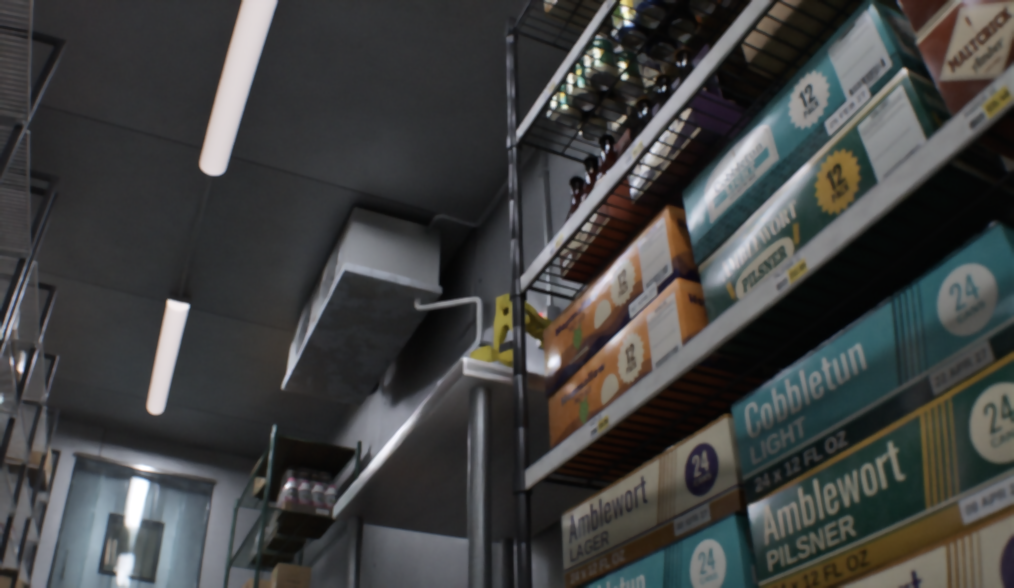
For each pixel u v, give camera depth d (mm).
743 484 952
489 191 3297
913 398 736
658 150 1344
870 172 837
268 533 4138
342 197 3315
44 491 4754
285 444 4126
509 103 1847
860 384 803
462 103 2911
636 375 1167
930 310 744
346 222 3445
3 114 2056
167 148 3061
